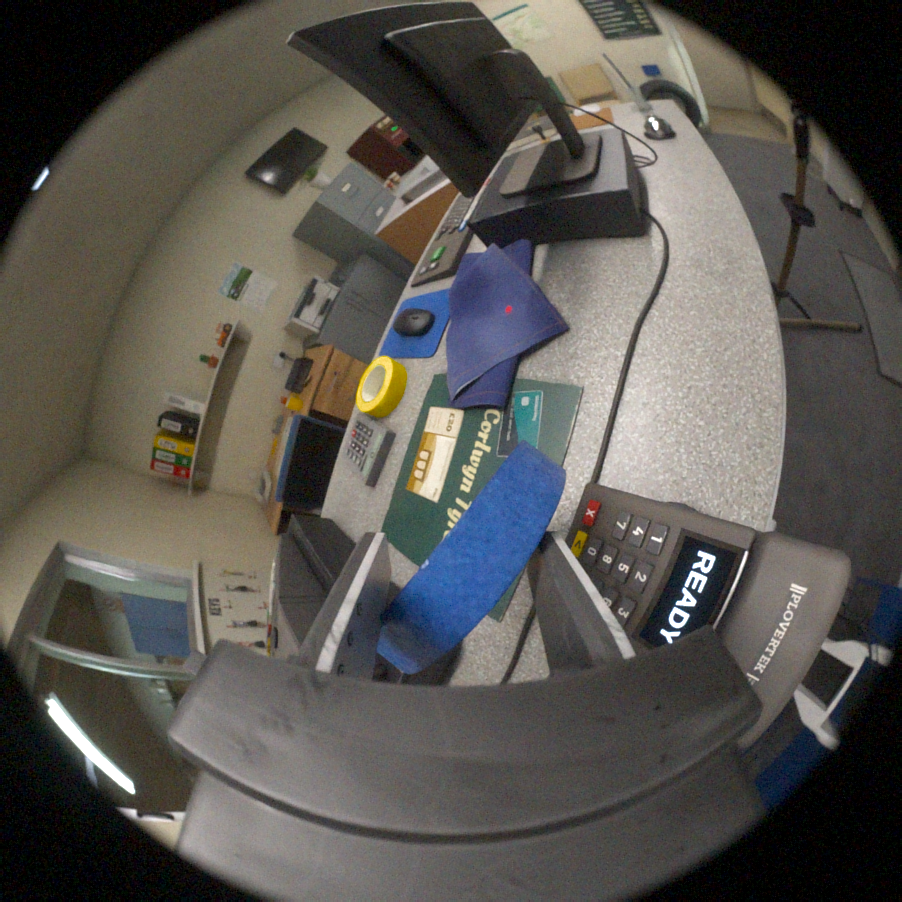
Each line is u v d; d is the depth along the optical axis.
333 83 0.876
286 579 0.335
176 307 1.131
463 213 0.525
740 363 0.170
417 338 0.525
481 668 0.281
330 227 1.436
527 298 0.362
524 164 0.314
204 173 0.773
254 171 1.023
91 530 0.476
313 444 1.203
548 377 0.327
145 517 0.874
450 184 0.992
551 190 0.275
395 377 0.493
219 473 1.687
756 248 0.136
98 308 0.531
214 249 1.174
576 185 0.246
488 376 0.363
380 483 0.495
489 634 0.291
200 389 1.453
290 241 1.577
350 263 1.812
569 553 0.077
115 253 0.447
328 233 1.512
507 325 0.369
